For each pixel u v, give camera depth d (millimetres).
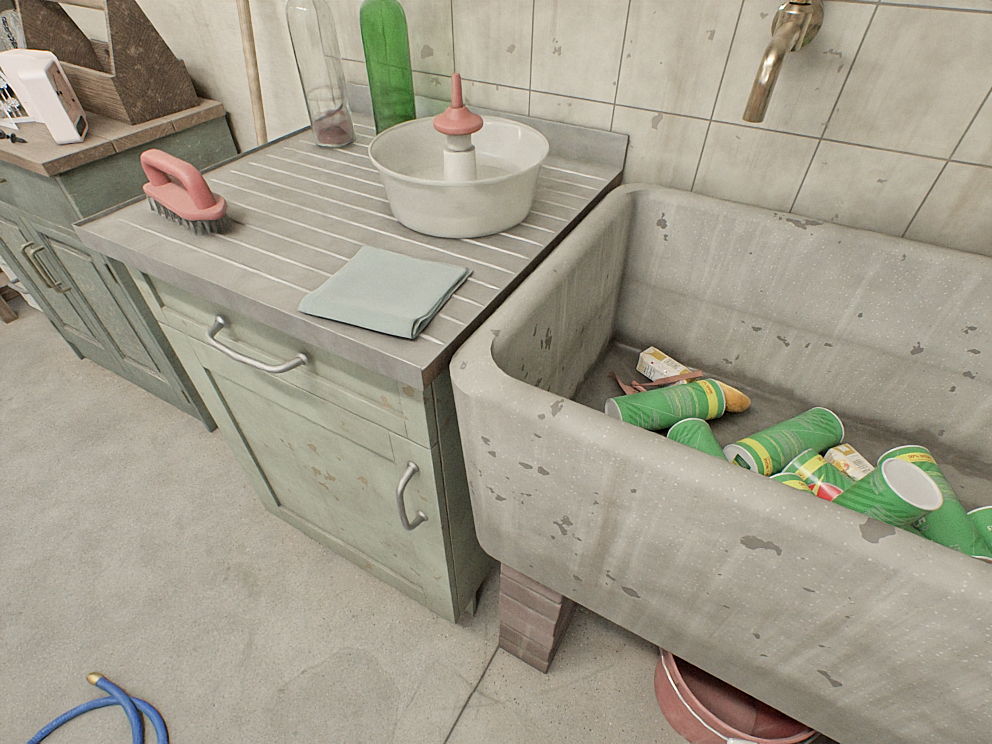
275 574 1275
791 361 865
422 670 1122
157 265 671
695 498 446
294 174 857
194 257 677
